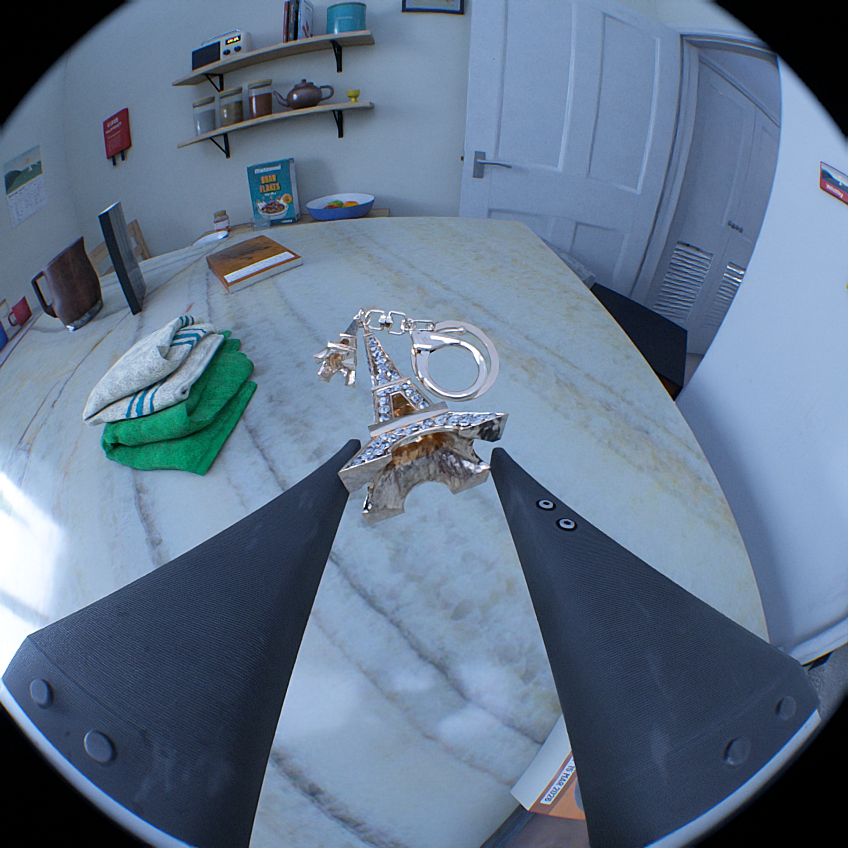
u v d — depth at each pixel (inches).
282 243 24.20
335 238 24.33
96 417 9.38
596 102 31.23
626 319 45.51
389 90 36.53
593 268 55.11
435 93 37.21
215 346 12.71
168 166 39.19
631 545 9.07
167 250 52.58
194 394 11.02
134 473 10.15
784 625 7.71
